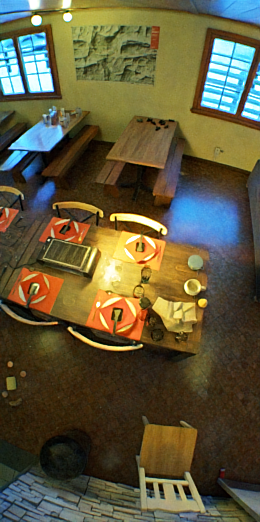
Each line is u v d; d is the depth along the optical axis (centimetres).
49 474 107.0
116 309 157.6
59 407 180.3
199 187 350.5
